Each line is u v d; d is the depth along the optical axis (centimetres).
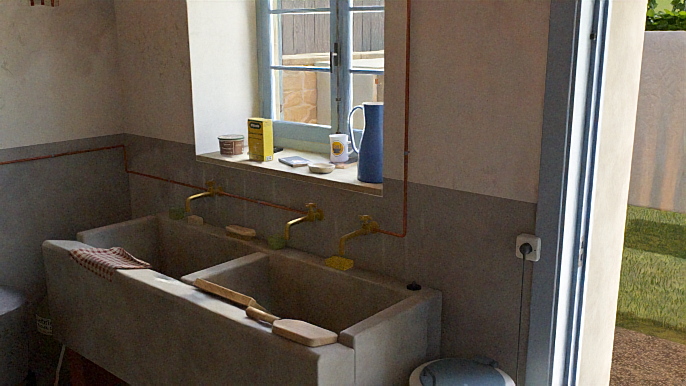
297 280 294.0
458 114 237.0
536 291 228.3
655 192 464.4
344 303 277.5
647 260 523.9
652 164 462.6
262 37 356.0
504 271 236.6
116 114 377.5
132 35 360.4
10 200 340.4
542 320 228.8
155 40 347.5
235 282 290.7
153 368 271.2
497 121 227.5
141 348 274.6
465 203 242.0
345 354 214.9
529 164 222.8
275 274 303.1
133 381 284.4
